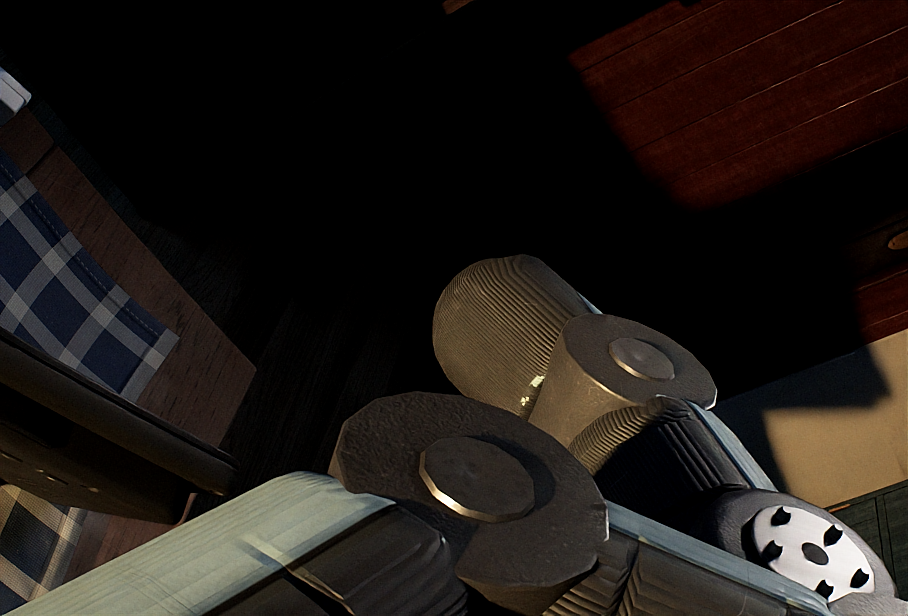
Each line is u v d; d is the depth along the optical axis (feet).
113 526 1.362
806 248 6.722
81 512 1.313
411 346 6.840
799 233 6.653
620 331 0.469
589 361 0.433
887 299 6.497
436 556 0.221
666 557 0.255
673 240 6.844
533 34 6.004
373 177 6.844
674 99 6.157
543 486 0.261
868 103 5.951
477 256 7.162
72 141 4.684
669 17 5.803
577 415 0.431
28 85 4.506
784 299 7.024
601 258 7.026
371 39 4.175
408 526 0.225
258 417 5.267
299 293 5.963
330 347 6.046
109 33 4.301
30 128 1.458
